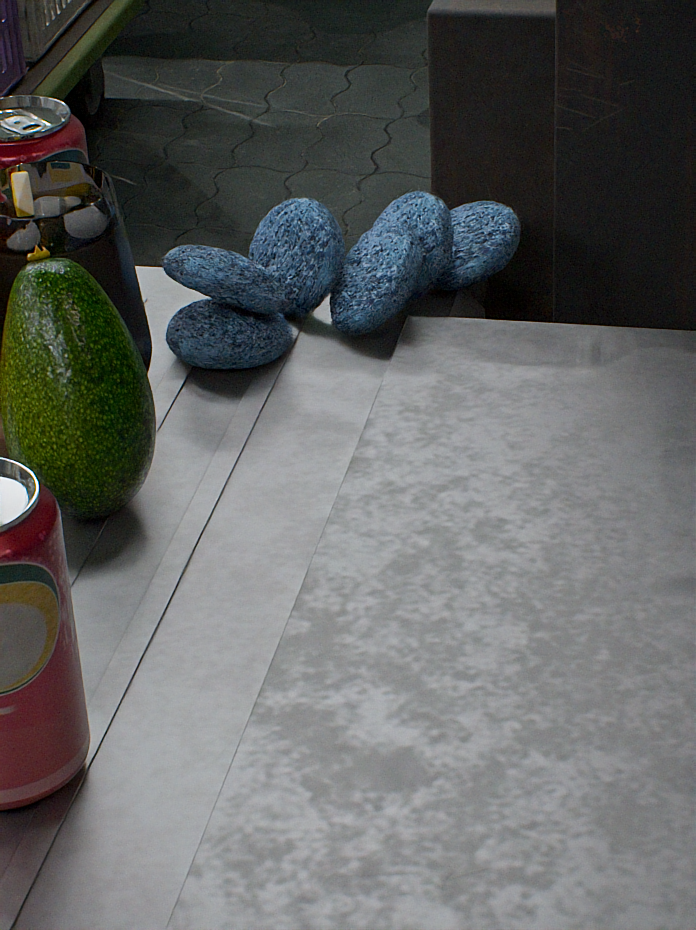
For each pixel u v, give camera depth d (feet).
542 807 2.525
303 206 3.635
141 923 2.410
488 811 2.523
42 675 2.484
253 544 3.067
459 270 3.661
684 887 2.399
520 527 3.044
